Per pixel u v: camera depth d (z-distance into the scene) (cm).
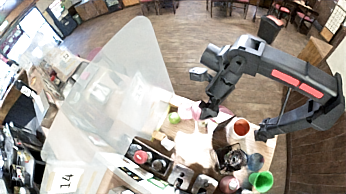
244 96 155.0
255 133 49.4
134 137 57.1
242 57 21.9
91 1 295.1
